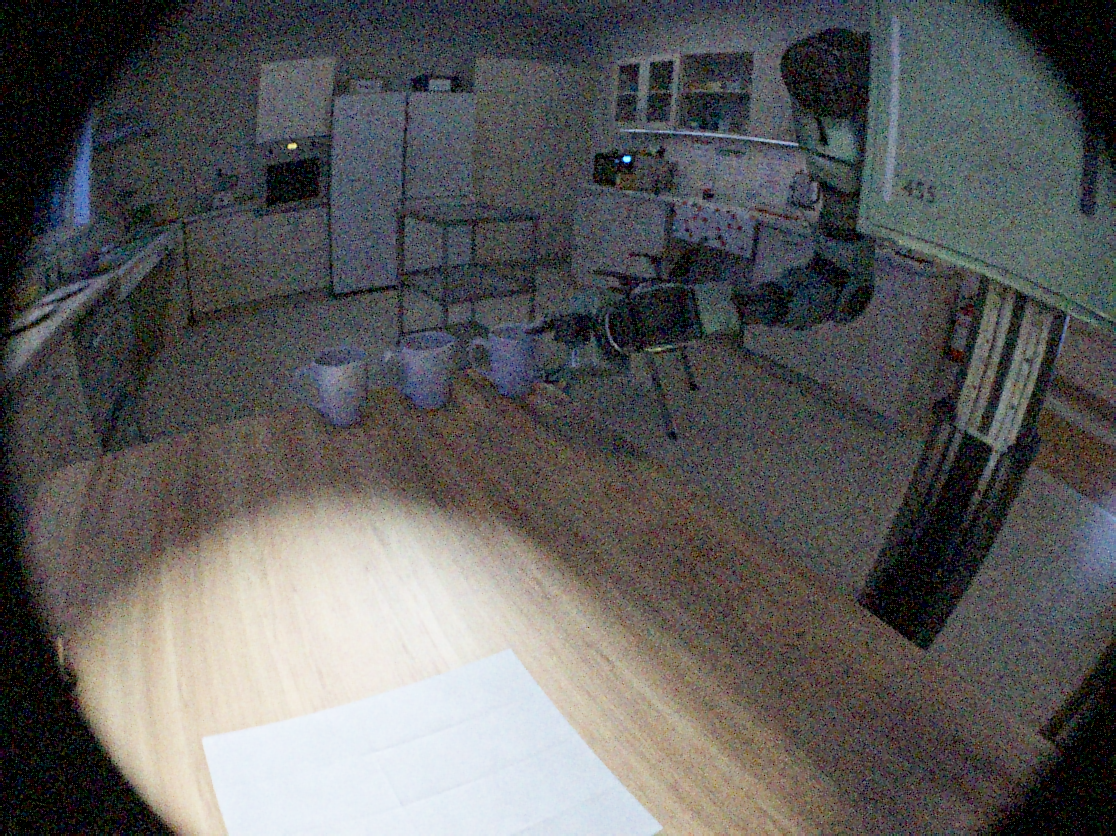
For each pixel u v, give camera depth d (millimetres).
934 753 311
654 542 580
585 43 4506
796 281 637
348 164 3585
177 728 277
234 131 3338
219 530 512
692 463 2179
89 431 992
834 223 601
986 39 244
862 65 373
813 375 2829
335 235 3794
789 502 1962
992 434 517
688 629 468
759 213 3191
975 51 260
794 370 3005
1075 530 1730
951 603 596
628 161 3851
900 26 308
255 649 382
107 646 316
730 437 2394
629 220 3757
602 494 655
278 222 3540
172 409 2234
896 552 661
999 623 1309
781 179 3288
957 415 558
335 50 3499
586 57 4558
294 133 3273
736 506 1928
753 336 3132
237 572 461
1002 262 317
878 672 407
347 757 310
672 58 3339
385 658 407
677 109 3491
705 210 3151
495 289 2451
